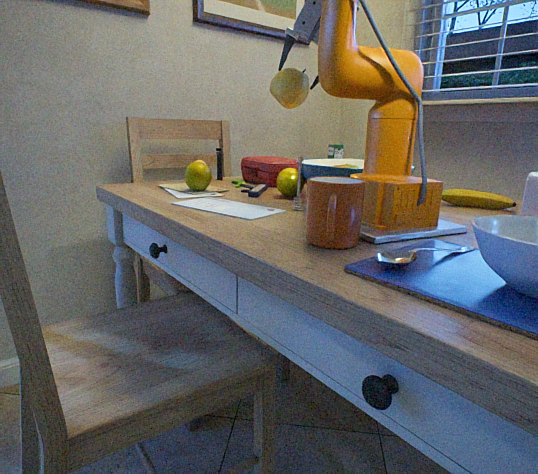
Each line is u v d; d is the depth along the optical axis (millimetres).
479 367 296
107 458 1111
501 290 408
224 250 571
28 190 1325
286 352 551
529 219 462
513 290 409
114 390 705
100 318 965
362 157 2090
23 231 1340
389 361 409
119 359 798
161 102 1541
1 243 494
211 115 1685
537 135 1452
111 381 729
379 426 1261
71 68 1328
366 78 600
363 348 435
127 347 843
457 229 653
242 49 1711
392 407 414
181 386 722
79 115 1373
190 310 1023
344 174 851
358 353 442
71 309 1492
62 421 588
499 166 1567
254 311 599
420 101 619
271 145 1917
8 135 1259
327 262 498
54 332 893
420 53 1764
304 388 1435
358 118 2077
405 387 397
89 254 1491
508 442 323
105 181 1472
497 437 330
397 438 1213
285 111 1927
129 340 870
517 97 1443
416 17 1737
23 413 905
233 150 1790
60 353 812
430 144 1782
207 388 728
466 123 1646
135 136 1402
